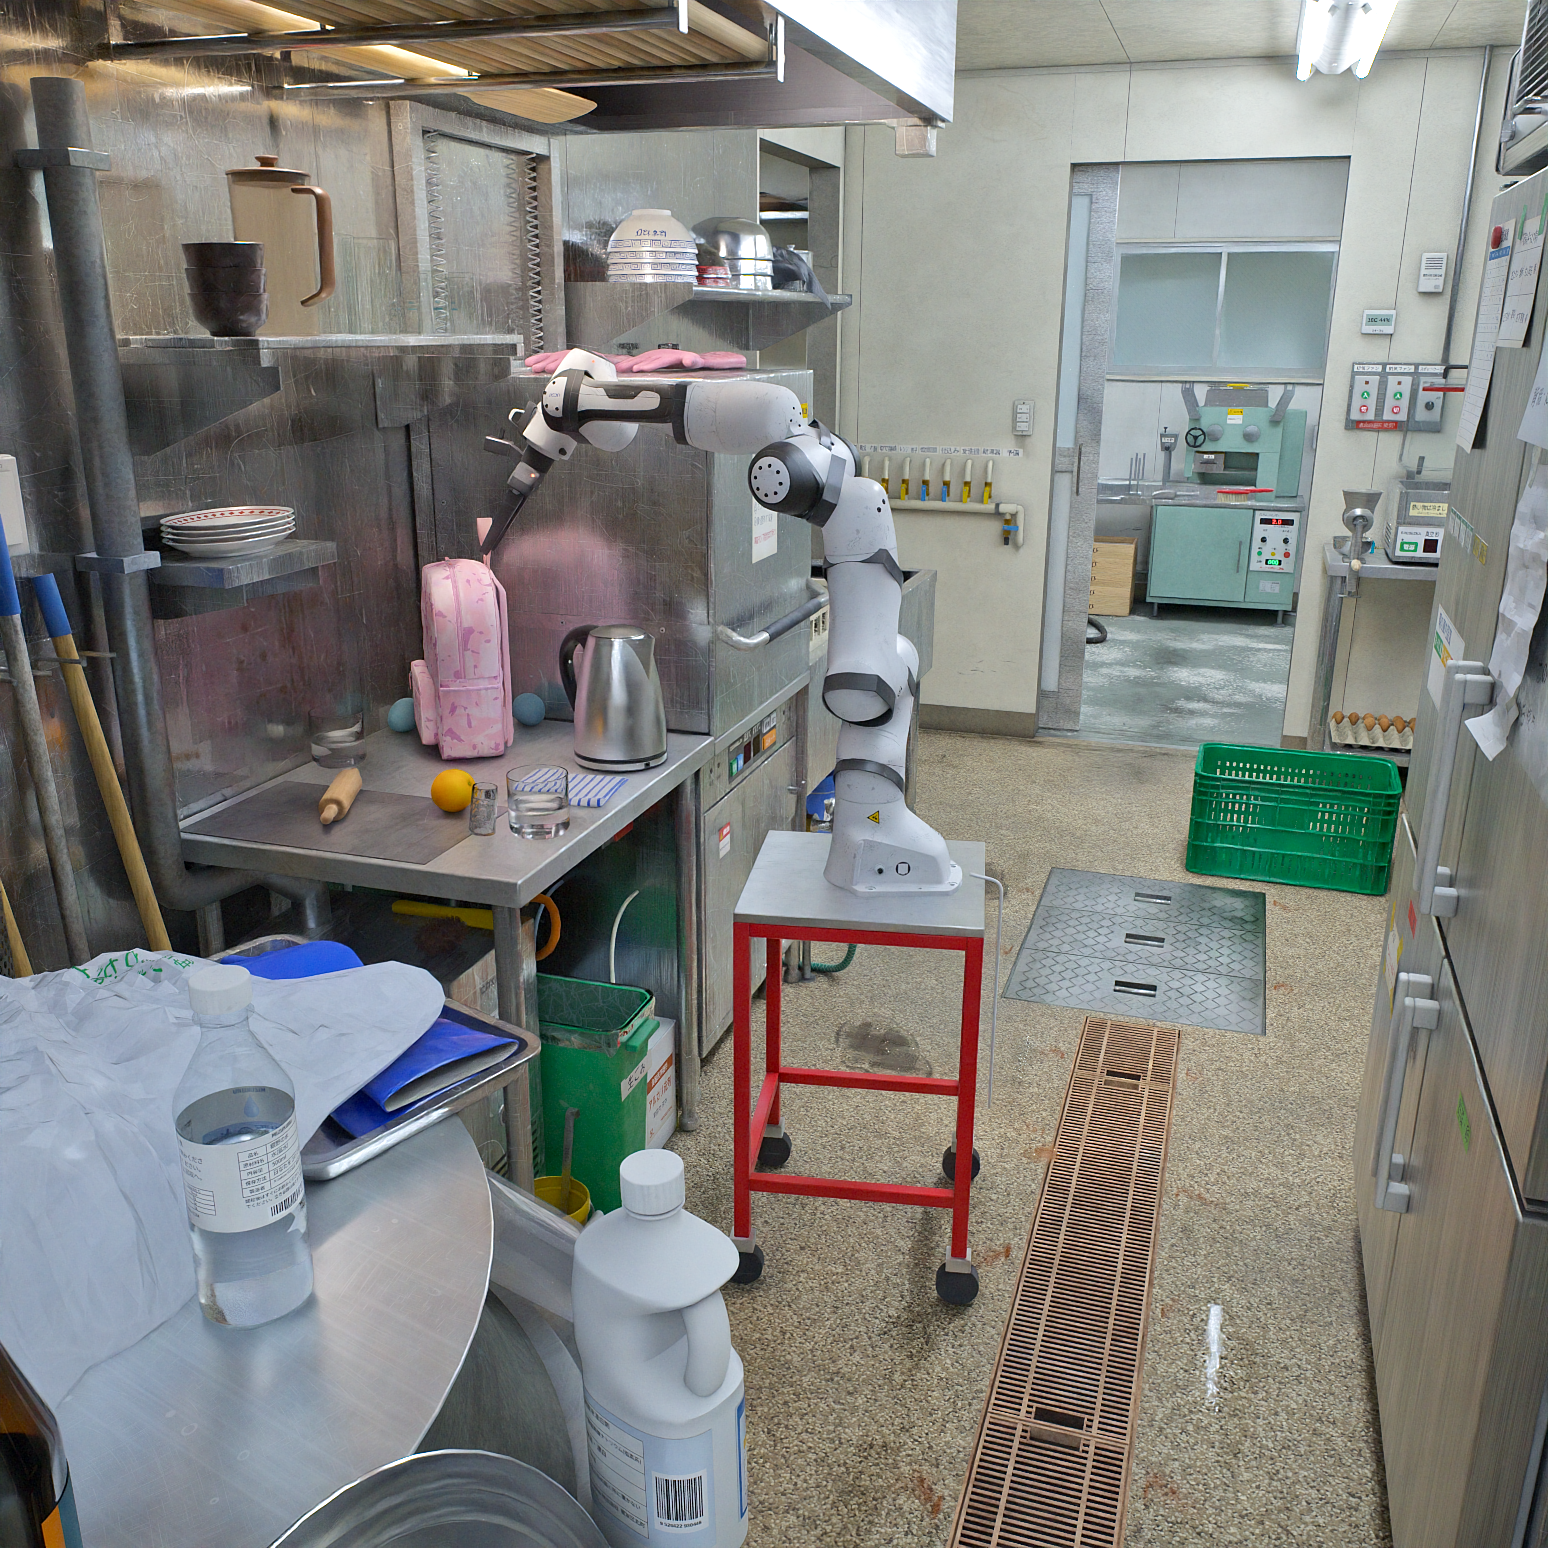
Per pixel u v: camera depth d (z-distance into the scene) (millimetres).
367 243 2457
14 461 1748
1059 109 4831
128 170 1931
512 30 1676
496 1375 1011
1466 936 1653
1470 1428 1368
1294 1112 2892
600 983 2533
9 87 1738
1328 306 7558
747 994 2200
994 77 4865
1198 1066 3069
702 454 2465
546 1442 1012
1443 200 4560
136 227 1955
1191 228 7610
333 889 2419
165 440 1961
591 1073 2400
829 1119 2855
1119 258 7834
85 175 1765
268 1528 689
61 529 1883
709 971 2798
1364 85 4537
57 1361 770
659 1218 890
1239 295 7683
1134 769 5115
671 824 2694
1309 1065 3076
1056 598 5457
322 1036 1004
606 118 3113
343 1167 967
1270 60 4591
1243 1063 3083
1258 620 7713
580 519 2572
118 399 1852
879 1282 2371
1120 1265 2419
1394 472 4831
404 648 2694
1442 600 2125
